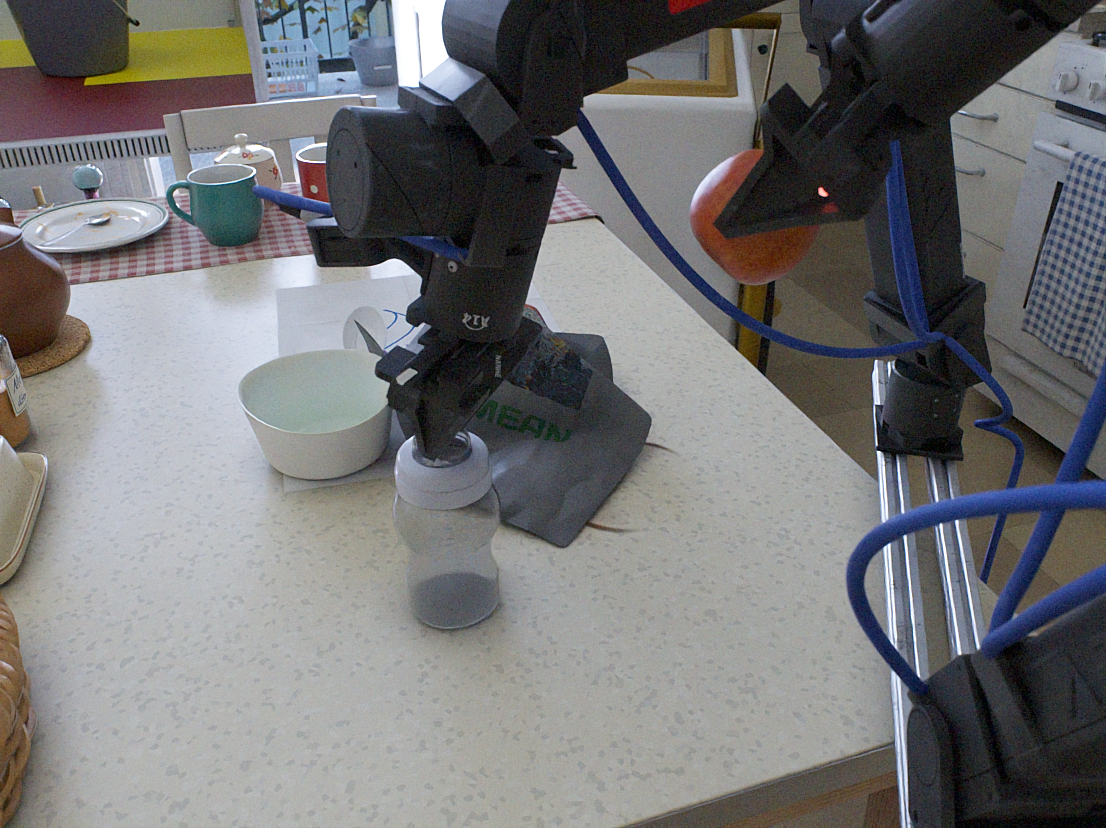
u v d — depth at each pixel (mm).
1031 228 2058
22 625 671
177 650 650
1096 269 1833
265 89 1959
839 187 385
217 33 2783
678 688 620
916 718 427
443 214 473
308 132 1627
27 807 547
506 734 589
